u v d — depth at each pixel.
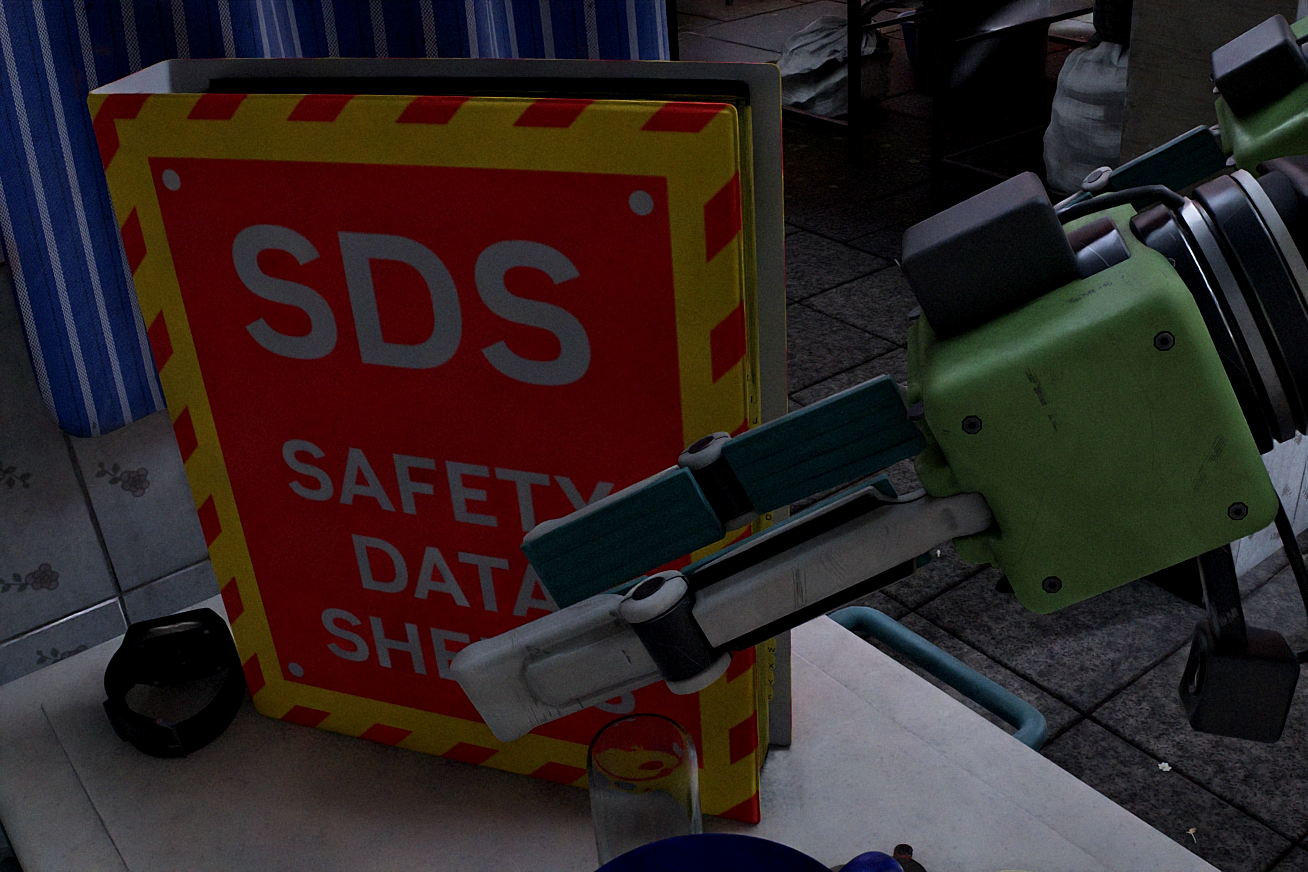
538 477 0.505
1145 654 1.725
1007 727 1.627
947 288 0.297
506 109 0.430
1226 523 0.273
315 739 0.630
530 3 0.814
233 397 0.540
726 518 0.388
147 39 0.665
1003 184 0.311
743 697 0.526
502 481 0.513
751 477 0.382
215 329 0.525
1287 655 0.323
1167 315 0.258
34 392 0.734
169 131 0.482
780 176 0.465
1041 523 0.281
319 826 0.580
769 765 0.595
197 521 0.829
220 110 0.470
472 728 0.593
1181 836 1.449
